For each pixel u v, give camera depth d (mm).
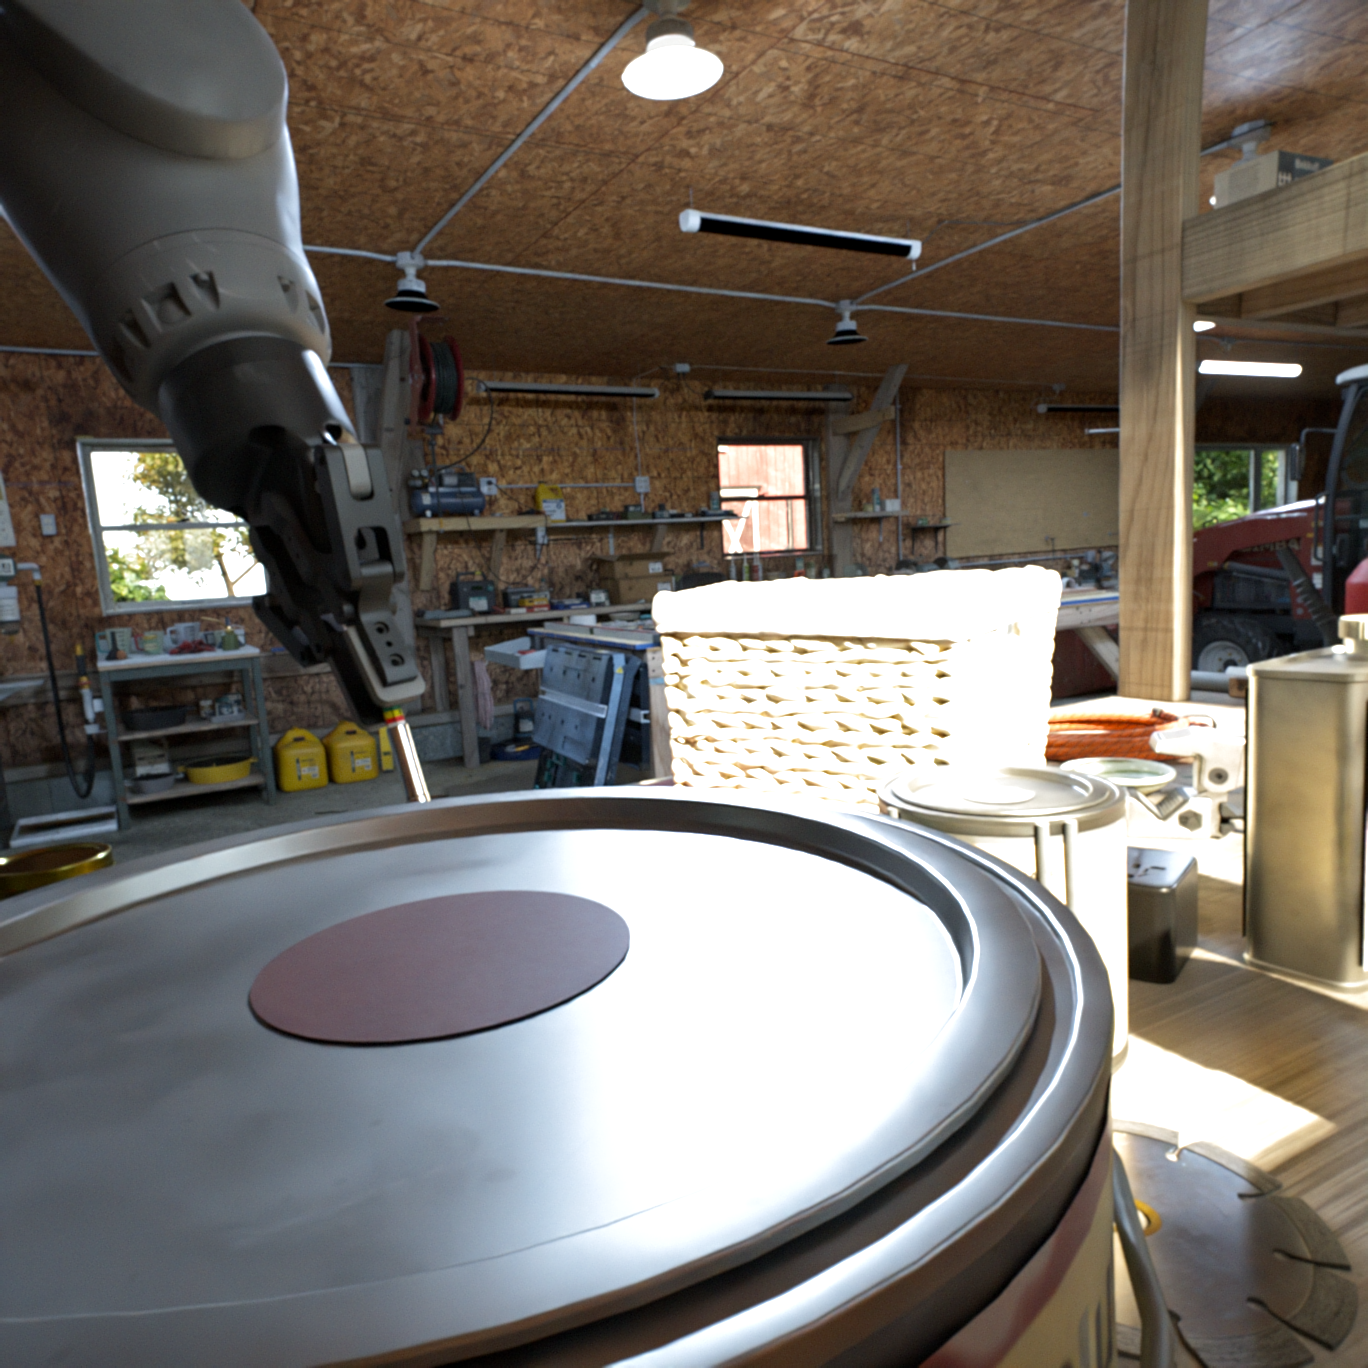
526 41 2565
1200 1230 347
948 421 8803
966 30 2654
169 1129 100
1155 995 525
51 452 5552
